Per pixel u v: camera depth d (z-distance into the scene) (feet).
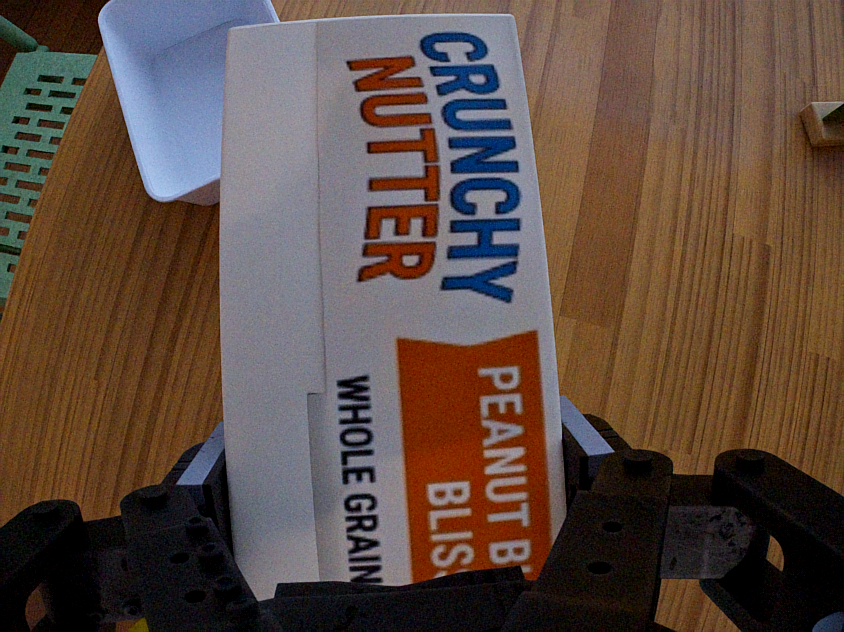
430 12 1.504
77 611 0.284
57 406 1.325
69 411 1.325
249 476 0.365
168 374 1.350
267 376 0.373
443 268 0.386
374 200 0.390
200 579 0.210
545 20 1.518
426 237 0.388
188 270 1.384
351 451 0.368
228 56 0.402
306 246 0.385
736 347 1.422
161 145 1.325
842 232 1.485
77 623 0.284
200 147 1.419
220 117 1.431
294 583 0.245
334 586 0.243
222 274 0.381
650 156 1.478
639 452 0.322
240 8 1.435
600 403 1.388
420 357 0.378
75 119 1.423
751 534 0.290
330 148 0.393
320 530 0.363
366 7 1.498
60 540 0.271
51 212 1.387
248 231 0.385
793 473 0.281
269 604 0.226
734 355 1.419
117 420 1.330
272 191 0.389
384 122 0.398
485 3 1.517
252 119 0.395
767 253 1.461
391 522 0.364
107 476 1.311
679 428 1.389
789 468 0.287
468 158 0.397
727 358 1.418
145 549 0.230
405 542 0.363
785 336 1.434
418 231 0.389
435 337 0.380
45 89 2.459
